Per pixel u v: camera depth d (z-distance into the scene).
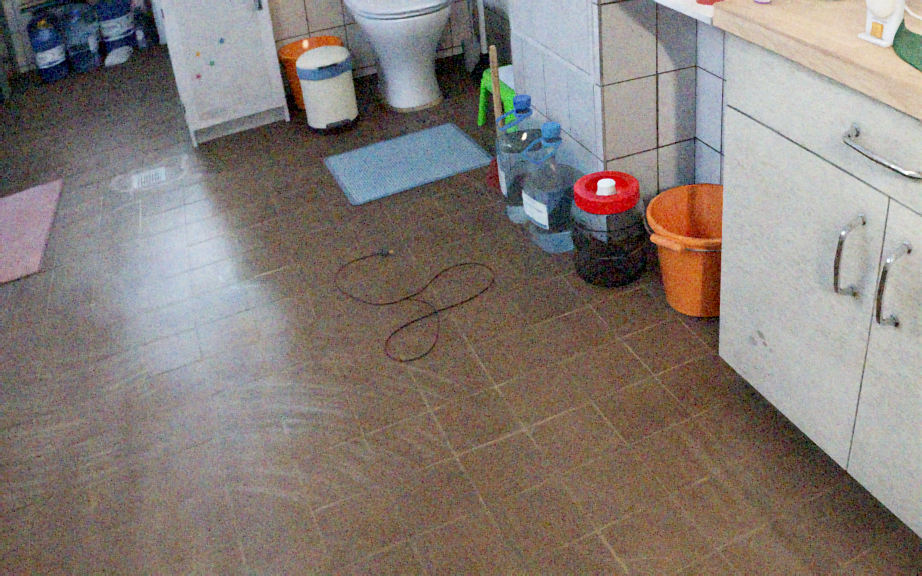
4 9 3.419
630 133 2.093
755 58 1.308
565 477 1.516
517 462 1.541
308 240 2.194
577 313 1.957
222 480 1.426
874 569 1.355
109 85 3.365
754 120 1.365
